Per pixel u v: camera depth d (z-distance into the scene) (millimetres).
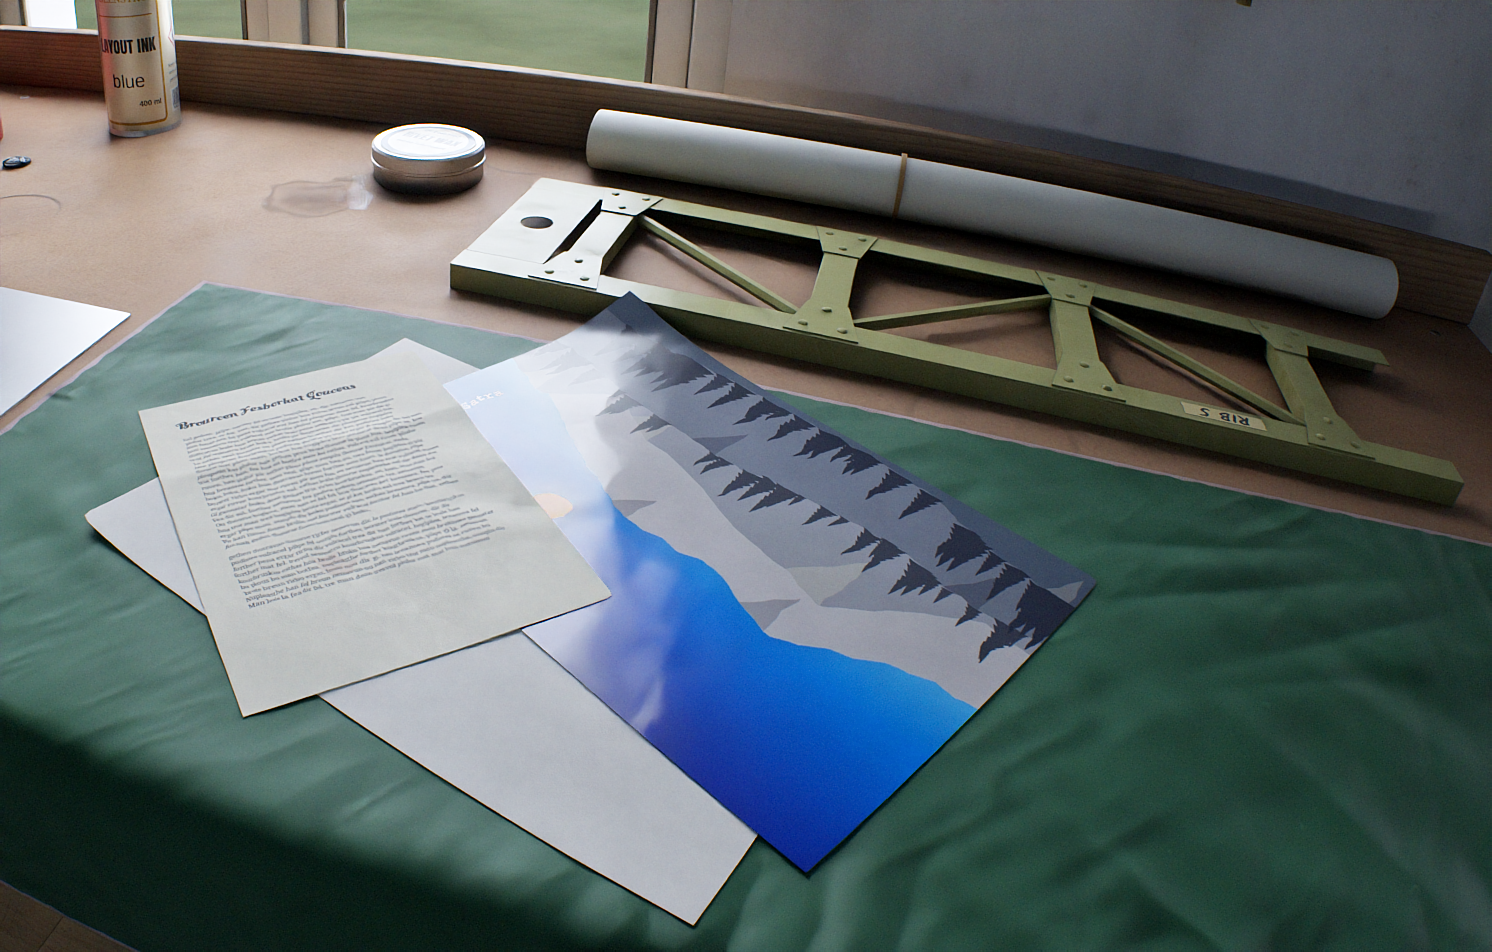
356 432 497
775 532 445
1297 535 445
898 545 439
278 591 404
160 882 338
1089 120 799
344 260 669
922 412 536
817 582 418
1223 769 328
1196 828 307
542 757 341
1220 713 351
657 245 705
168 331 582
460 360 564
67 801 336
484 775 334
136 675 363
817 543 439
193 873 325
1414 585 410
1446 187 705
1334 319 659
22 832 365
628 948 281
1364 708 347
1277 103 735
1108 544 442
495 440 499
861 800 325
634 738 349
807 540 441
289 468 473
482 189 782
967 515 459
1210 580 419
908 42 823
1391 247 665
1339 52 697
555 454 491
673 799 327
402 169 759
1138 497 472
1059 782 329
